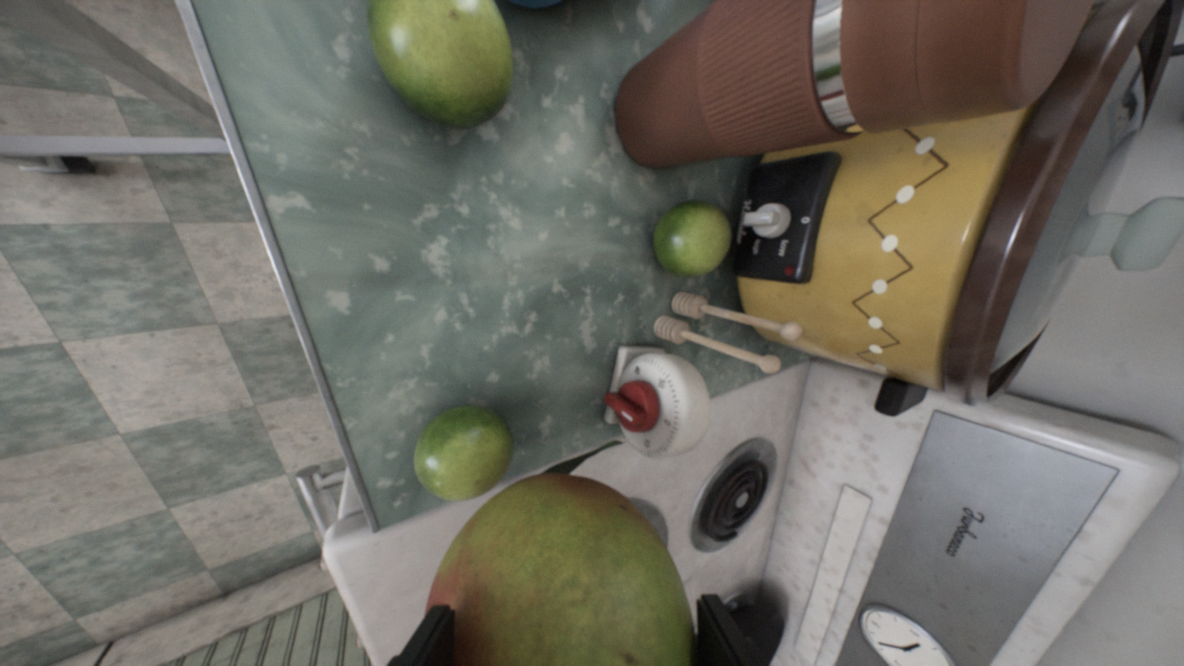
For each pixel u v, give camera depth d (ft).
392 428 0.663
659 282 0.923
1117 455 0.933
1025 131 0.505
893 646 1.532
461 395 0.718
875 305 0.709
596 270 0.805
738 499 1.540
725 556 1.736
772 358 0.688
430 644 0.308
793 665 2.088
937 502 1.292
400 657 0.289
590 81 0.670
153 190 2.226
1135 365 1.021
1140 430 0.991
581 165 0.710
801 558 1.877
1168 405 0.989
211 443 2.753
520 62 0.597
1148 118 0.927
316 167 0.498
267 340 2.750
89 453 2.416
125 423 2.467
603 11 0.645
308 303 0.539
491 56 0.432
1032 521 1.088
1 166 1.919
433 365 0.670
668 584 0.366
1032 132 0.497
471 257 0.648
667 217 0.766
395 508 0.714
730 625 0.324
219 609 2.991
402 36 0.392
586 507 0.422
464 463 0.578
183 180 2.280
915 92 0.347
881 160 0.659
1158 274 0.961
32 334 2.140
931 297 0.624
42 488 2.348
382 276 0.581
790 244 0.789
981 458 1.161
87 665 2.616
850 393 1.484
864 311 0.735
